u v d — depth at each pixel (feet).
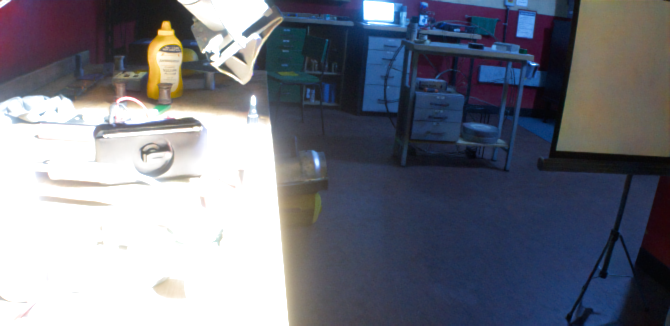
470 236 9.241
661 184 7.941
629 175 6.676
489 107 19.819
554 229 9.744
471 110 19.786
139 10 8.606
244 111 4.148
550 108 20.085
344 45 17.857
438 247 8.750
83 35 5.896
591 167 6.381
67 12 5.287
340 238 8.838
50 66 4.780
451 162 13.454
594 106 6.225
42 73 4.592
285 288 7.215
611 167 6.417
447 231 9.388
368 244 8.695
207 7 1.878
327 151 13.559
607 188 12.347
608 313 6.936
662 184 7.917
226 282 1.751
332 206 10.133
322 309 6.789
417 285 7.525
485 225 9.747
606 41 5.989
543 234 9.494
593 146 6.387
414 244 8.805
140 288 1.637
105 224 1.871
